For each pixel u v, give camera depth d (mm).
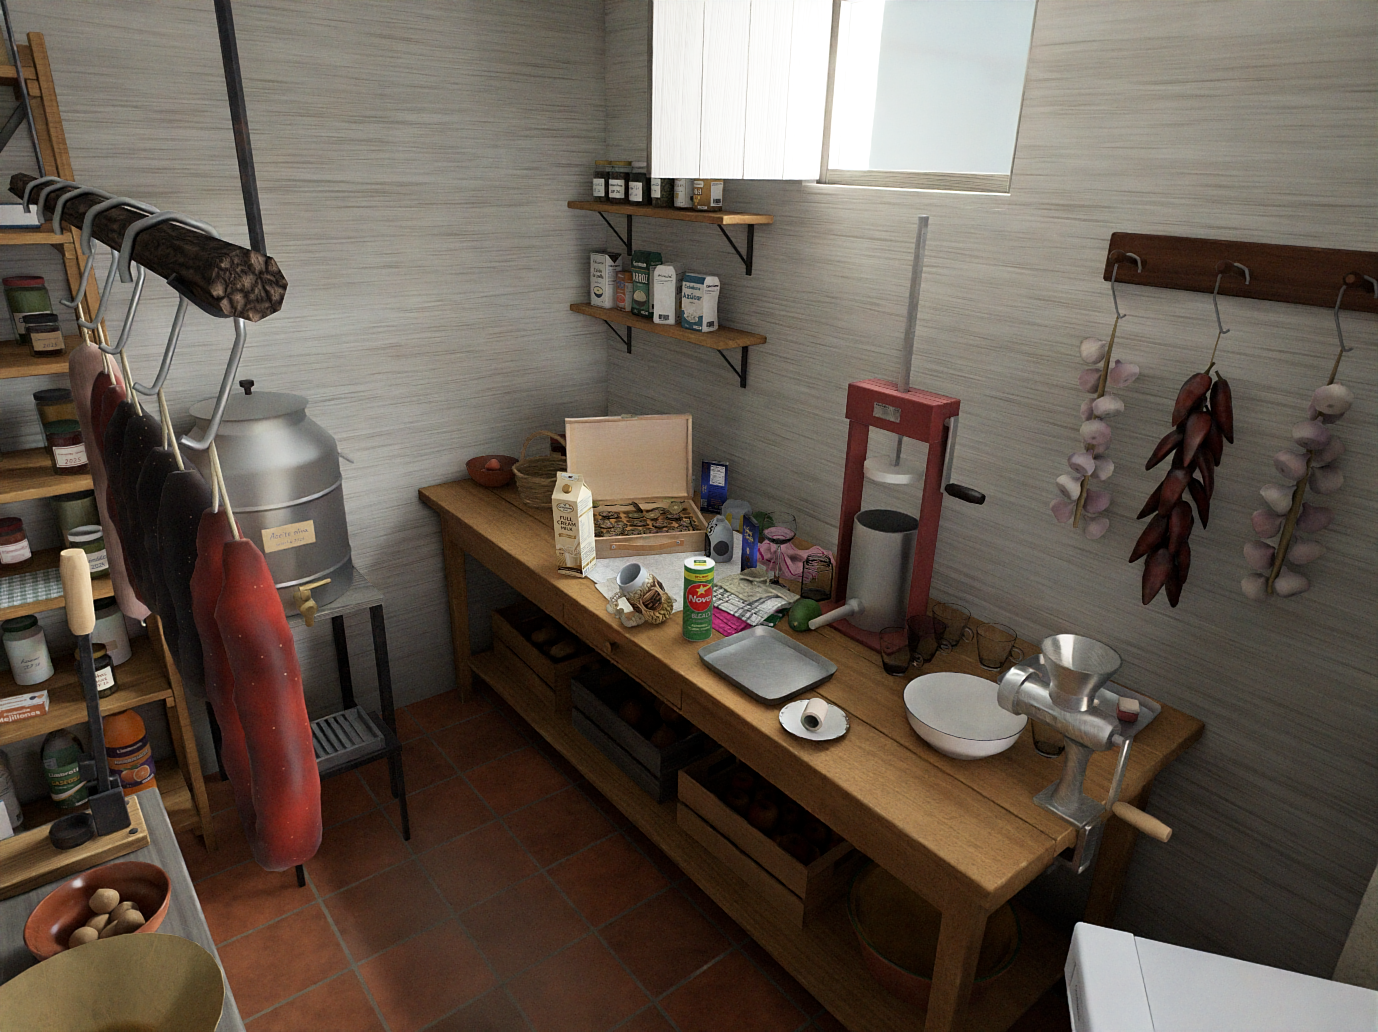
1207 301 1585
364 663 2909
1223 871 1783
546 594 2366
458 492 2791
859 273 2183
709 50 1890
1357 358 1430
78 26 1982
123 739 2263
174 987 832
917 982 1760
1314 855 1641
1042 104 1742
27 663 2166
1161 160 1595
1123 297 1698
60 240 1792
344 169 2415
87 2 1979
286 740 470
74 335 2124
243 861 2368
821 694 1785
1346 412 1457
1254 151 1481
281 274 331
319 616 2285
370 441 2693
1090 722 1393
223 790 2628
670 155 1895
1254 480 1587
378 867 2361
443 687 3131
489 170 2667
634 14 2636
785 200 2323
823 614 2073
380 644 2426
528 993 2018
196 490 543
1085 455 1706
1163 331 1654
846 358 2274
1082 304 1764
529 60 2641
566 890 2305
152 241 402
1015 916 1879
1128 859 1850
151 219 407
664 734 2432
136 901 1120
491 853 2420
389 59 2401
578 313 3010
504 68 2602
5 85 1903
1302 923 1684
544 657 2725
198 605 500
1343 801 1584
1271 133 1457
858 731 1668
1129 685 1857
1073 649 1457
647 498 2589
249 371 2421
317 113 2332
